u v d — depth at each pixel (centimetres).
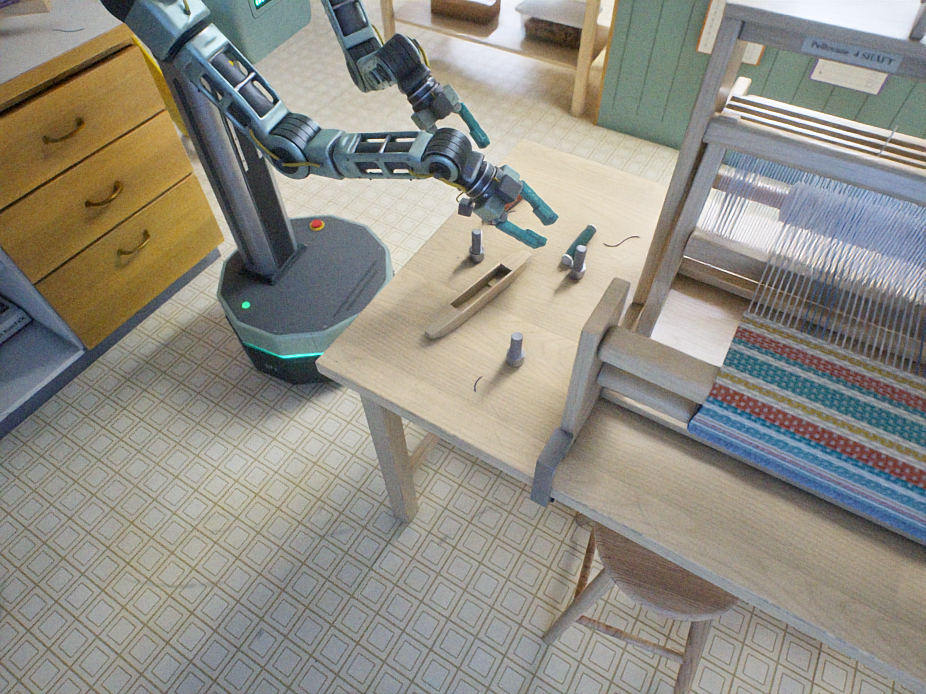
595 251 114.7
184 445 171.8
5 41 140.9
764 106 75.6
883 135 71.0
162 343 194.8
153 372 187.7
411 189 241.1
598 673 134.8
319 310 167.6
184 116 135.3
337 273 176.3
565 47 265.7
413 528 155.9
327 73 297.9
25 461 169.5
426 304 107.1
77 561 152.0
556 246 115.7
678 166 76.9
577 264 107.9
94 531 156.7
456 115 273.2
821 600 75.6
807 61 206.1
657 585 103.1
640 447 89.1
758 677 133.8
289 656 137.9
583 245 113.3
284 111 105.4
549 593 145.5
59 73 137.7
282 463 167.8
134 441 172.9
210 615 143.6
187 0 94.2
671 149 254.8
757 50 208.5
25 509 160.8
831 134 72.0
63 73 144.1
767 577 77.4
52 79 142.5
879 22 57.6
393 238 223.6
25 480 165.9
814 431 60.2
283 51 312.3
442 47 312.2
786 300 86.9
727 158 245.1
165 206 181.9
